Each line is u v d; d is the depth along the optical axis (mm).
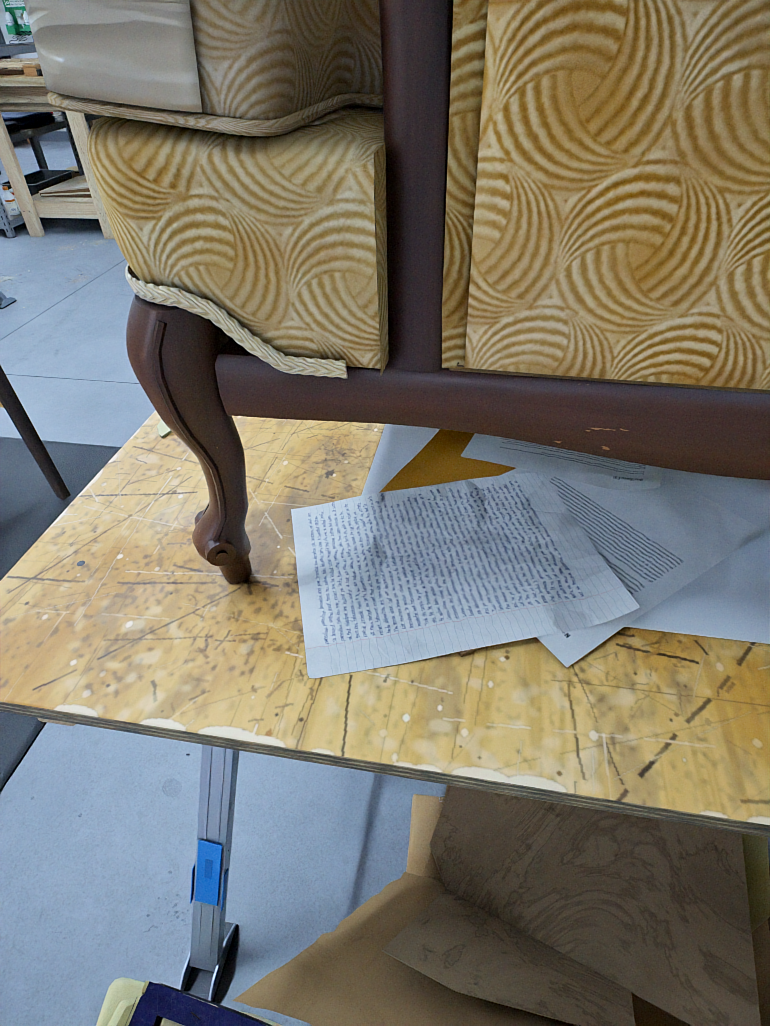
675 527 595
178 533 615
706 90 269
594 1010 668
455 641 497
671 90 271
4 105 3598
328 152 308
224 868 845
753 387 349
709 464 386
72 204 3871
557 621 507
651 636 503
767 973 857
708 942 738
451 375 386
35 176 4522
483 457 692
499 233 322
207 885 851
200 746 1217
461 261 342
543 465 676
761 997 837
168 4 274
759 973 858
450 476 666
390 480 663
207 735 446
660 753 425
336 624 519
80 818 1114
